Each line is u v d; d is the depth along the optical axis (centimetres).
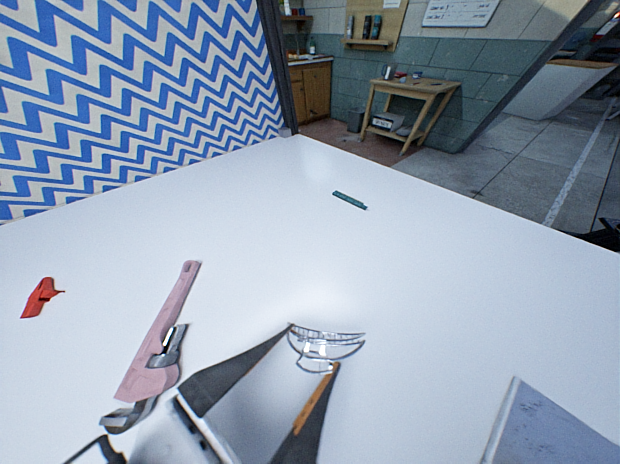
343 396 21.1
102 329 25.8
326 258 33.3
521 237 36.3
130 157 45.0
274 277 30.9
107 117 37.7
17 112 30.8
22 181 36.8
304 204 43.2
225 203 43.6
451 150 221.7
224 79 45.6
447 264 32.4
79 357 23.7
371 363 23.1
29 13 25.8
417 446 18.6
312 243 35.6
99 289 29.7
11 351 24.2
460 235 36.7
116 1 29.3
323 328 25.7
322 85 252.5
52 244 35.8
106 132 39.2
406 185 48.0
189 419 12.7
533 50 133.5
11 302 28.4
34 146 34.5
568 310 27.1
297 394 21.2
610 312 26.9
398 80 178.4
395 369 22.7
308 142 65.4
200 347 24.3
